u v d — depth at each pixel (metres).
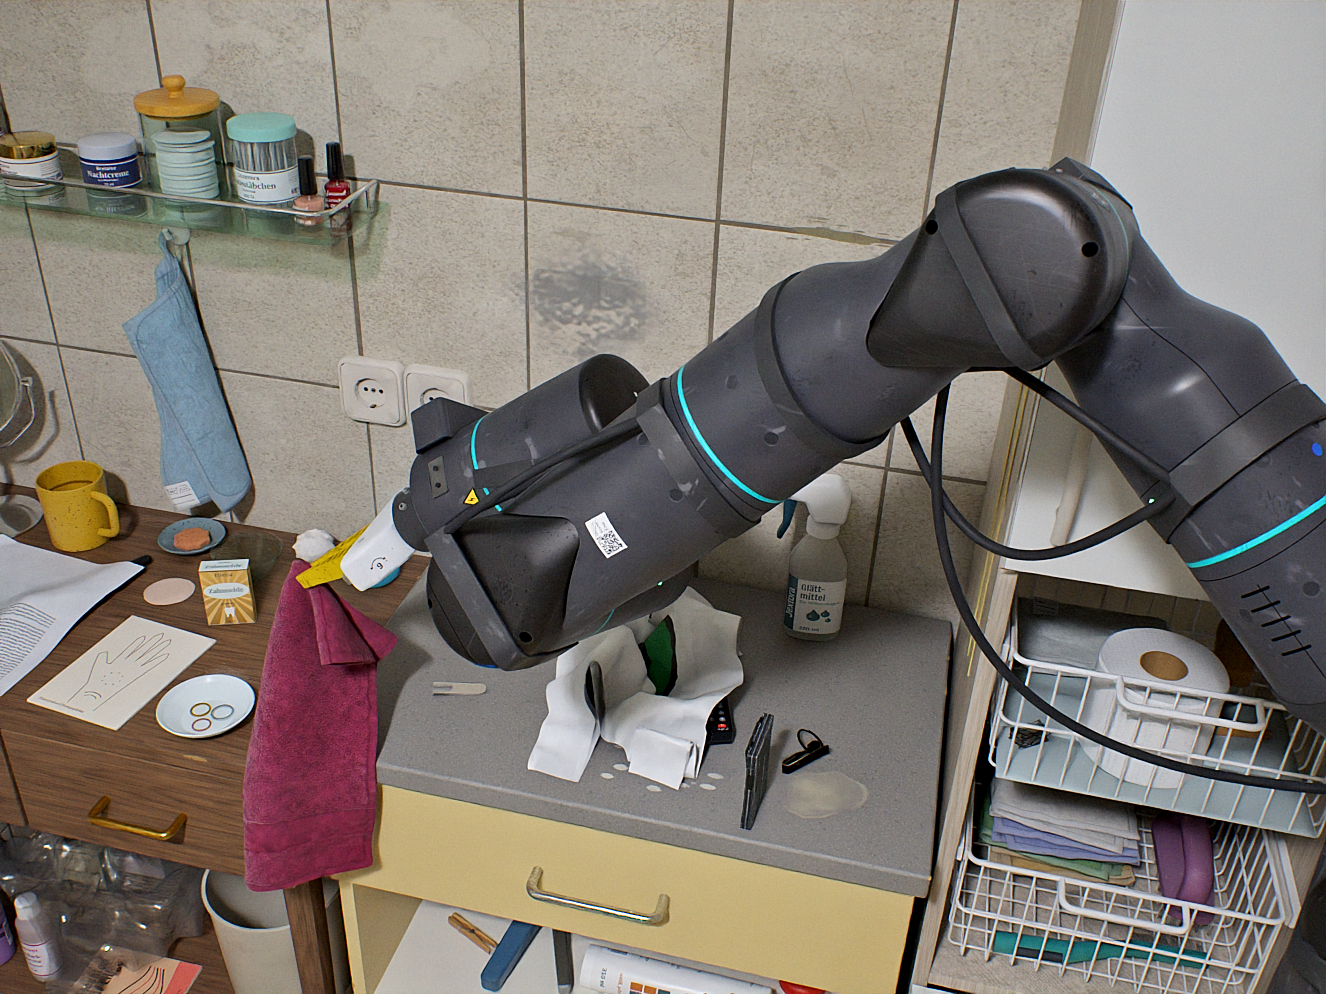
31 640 1.400
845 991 1.233
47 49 1.366
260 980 1.612
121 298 1.506
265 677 1.159
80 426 1.621
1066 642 1.297
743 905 1.207
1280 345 0.869
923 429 1.344
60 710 1.314
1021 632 1.304
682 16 1.191
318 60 1.299
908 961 1.386
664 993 1.449
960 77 1.160
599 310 1.364
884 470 1.380
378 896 1.443
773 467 0.736
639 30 1.207
